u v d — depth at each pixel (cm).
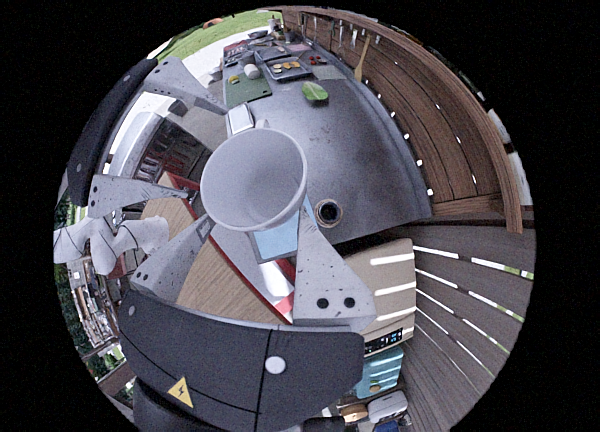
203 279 52.8
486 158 8.7
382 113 38.9
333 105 43.6
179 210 51.3
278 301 116.0
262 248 51.1
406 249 49.7
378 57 16.2
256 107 46.3
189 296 54.5
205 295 53.5
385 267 51.2
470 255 26.2
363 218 47.6
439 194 33.3
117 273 99.3
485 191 13.3
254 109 46.5
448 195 29.1
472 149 12.1
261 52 38.1
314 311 5.2
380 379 61.3
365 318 5.1
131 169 49.9
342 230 48.6
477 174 14.2
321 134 45.8
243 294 51.6
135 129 40.4
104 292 97.6
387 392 64.9
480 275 21.1
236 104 42.0
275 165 15.9
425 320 56.5
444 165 28.4
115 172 44.8
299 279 6.4
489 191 11.8
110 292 117.8
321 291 5.8
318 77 41.3
